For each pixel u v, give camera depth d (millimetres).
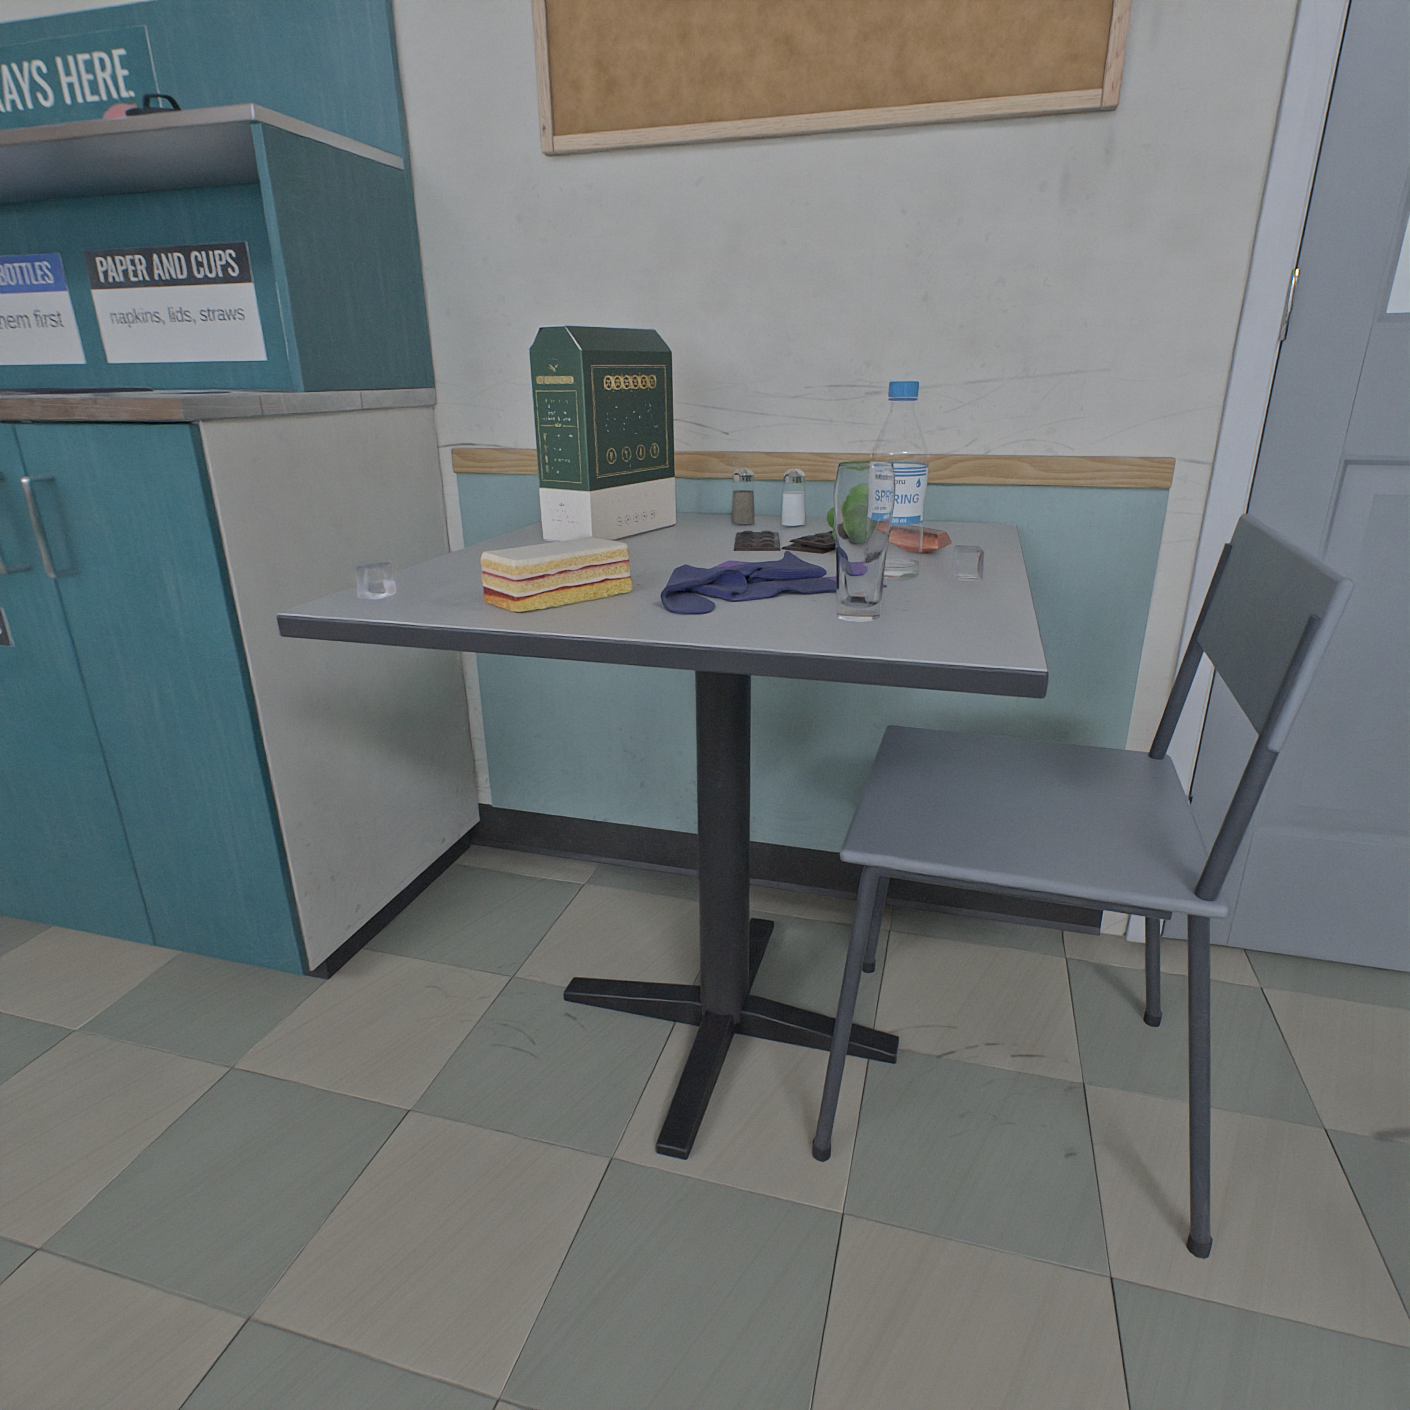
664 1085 1293
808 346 1424
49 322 1775
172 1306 993
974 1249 1047
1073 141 1236
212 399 1150
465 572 1087
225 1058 1353
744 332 1443
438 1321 974
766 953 1583
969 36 1214
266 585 1281
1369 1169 1145
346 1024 1421
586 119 1384
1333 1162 1156
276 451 1277
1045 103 1210
